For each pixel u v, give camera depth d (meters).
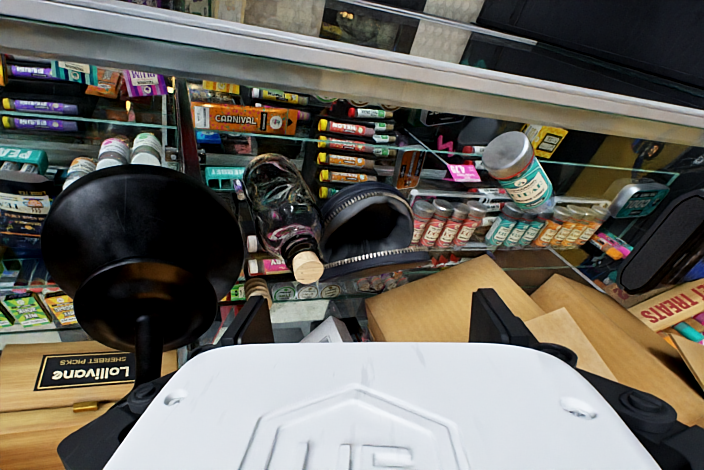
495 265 0.357
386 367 0.083
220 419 0.074
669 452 0.081
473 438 0.062
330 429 0.069
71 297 0.254
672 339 0.335
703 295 0.525
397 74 0.224
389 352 0.088
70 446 0.103
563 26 0.866
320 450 0.064
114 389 0.283
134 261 0.193
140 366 0.186
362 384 0.078
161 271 0.200
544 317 0.285
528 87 0.254
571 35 0.850
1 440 0.245
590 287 0.471
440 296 0.348
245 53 0.196
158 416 0.079
